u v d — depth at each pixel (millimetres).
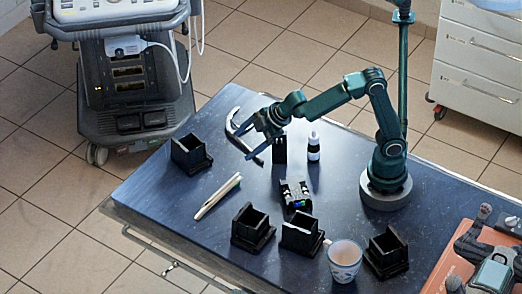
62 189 3640
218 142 2716
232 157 2669
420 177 2586
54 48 3211
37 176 3697
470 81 3573
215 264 2459
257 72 4125
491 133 3790
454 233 2422
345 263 2349
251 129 2752
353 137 2713
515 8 1852
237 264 2385
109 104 3711
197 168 2617
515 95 3484
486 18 3342
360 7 4386
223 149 2694
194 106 3764
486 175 3619
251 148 2693
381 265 2319
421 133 3806
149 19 3209
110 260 3372
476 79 3549
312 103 2254
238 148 2695
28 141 3847
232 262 2392
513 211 2483
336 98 2233
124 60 3576
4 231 3491
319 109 2245
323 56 4192
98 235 3461
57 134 3873
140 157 3757
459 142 3758
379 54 4189
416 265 2362
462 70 3564
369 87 2216
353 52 4206
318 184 2580
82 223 3507
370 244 2333
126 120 3646
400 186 2483
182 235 2463
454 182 2568
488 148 3727
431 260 2372
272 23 4387
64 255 3396
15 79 4146
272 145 2588
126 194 2576
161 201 2553
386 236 2356
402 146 2378
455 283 2093
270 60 4183
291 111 2297
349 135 2719
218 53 4234
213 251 2419
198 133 2747
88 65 3561
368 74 2222
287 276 2350
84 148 3806
